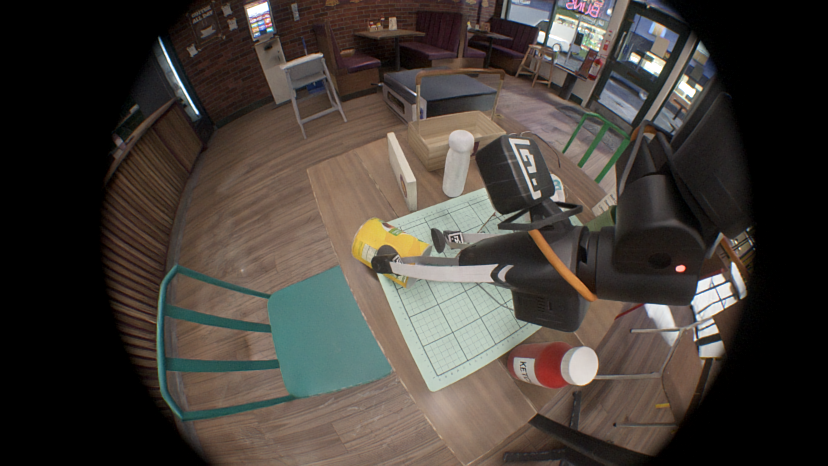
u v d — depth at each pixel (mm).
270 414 607
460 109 1643
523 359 216
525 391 233
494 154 113
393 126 1907
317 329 530
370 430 648
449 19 2106
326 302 580
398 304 308
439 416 217
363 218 399
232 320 385
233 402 585
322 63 1424
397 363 261
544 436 604
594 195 465
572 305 103
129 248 526
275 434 547
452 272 155
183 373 568
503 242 144
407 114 1683
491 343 276
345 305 580
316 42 2204
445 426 208
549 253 97
